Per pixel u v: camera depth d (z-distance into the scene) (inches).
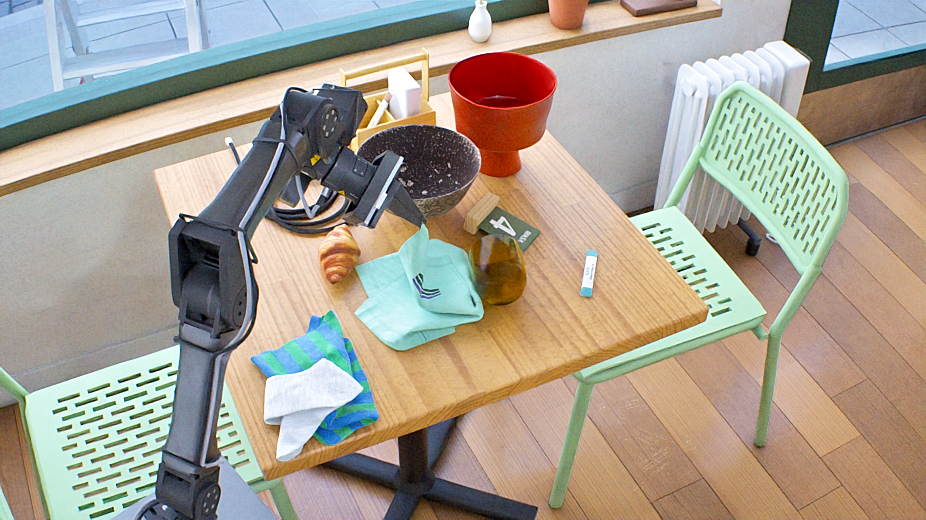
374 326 53.33
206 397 41.63
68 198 73.97
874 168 116.10
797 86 90.97
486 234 59.58
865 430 84.36
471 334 53.25
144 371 65.69
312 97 45.11
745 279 99.86
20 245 74.32
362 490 79.34
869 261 102.47
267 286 55.70
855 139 120.90
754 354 91.78
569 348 52.60
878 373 89.78
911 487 79.06
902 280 100.19
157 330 87.64
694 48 95.95
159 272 83.51
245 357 51.50
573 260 57.97
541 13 90.02
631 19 89.74
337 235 57.17
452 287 54.37
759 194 74.15
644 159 103.64
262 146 43.47
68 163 71.14
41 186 71.92
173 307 86.89
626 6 90.89
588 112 95.15
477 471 81.17
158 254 82.19
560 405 86.84
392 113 66.85
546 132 68.00
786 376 89.61
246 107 76.88
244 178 42.30
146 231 79.99
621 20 89.48
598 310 54.84
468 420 85.35
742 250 103.35
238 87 79.21
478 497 77.11
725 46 97.83
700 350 92.13
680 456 82.53
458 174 60.76
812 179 68.29
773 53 90.79
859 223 107.52
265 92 78.60
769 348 72.57
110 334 85.28
